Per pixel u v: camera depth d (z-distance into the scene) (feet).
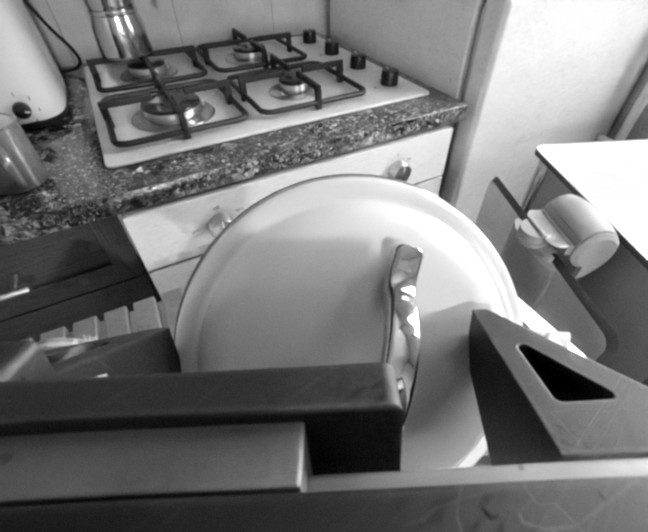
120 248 1.896
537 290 1.674
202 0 2.968
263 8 3.208
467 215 3.007
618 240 1.525
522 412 0.248
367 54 3.109
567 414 0.226
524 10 1.999
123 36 2.302
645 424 0.216
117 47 2.342
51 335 1.346
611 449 0.205
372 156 2.150
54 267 1.817
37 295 1.838
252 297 0.329
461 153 2.570
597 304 1.784
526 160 2.928
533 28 2.109
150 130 1.969
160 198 1.697
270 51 3.012
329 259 0.331
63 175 1.703
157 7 2.861
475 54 2.200
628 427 0.215
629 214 1.663
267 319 0.328
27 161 1.552
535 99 2.512
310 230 0.338
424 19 2.445
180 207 1.766
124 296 2.089
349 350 0.331
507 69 2.210
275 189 1.967
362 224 0.340
